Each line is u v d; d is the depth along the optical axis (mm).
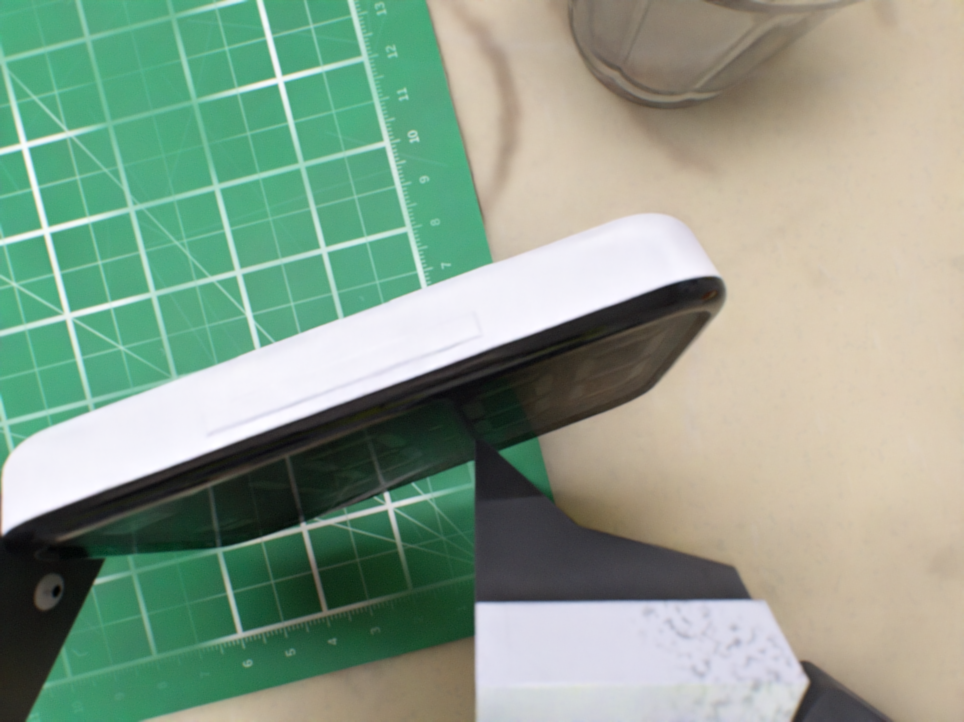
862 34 169
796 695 65
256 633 166
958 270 169
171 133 166
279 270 166
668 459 169
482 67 169
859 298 169
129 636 166
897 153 169
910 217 169
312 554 166
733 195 169
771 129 169
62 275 166
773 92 169
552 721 67
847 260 169
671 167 169
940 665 169
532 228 169
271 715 169
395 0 166
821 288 169
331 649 165
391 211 166
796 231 169
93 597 166
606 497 169
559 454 169
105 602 166
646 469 169
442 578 165
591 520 169
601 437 169
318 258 166
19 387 166
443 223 166
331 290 166
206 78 166
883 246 169
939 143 169
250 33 166
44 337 166
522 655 67
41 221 166
